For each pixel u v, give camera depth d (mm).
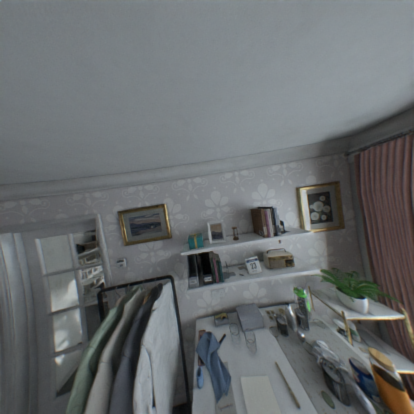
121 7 239
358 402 649
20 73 318
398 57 449
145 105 408
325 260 1127
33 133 485
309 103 537
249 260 969
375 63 444
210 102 433
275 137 770
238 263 1101
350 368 738
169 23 258
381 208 909
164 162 865
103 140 550
